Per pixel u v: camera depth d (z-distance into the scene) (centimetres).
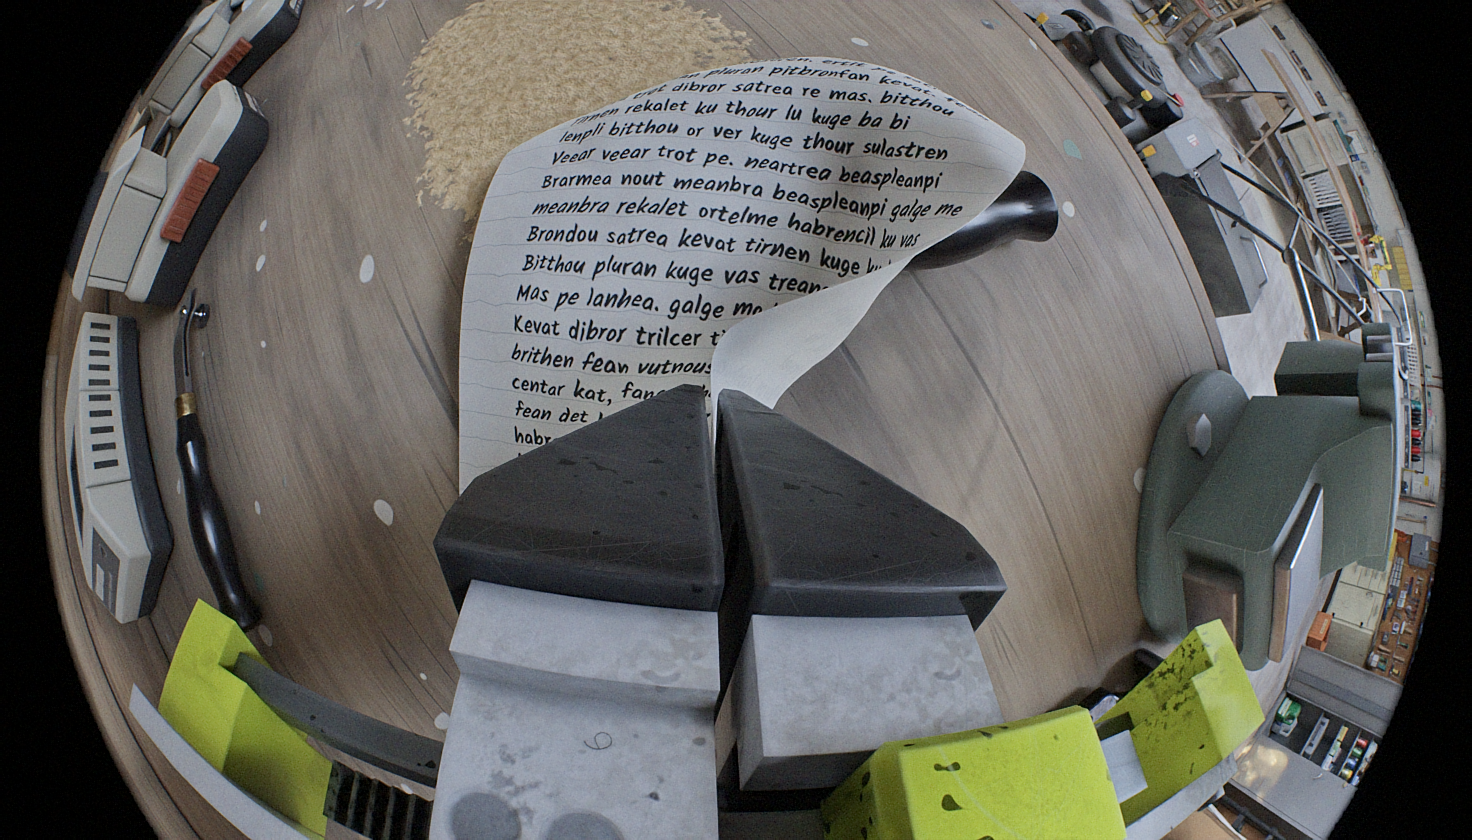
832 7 14.5
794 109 11.2
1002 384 15.8
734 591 5.5
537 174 12.0
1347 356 8.7
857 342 15.3
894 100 10.1
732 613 5.4
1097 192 15.9
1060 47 92.1
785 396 15.2
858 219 11.6
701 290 12.0
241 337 12.9
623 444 6.5
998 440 15.9
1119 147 16.0
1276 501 10.1
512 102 13.6
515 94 13.6
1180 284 16.6
